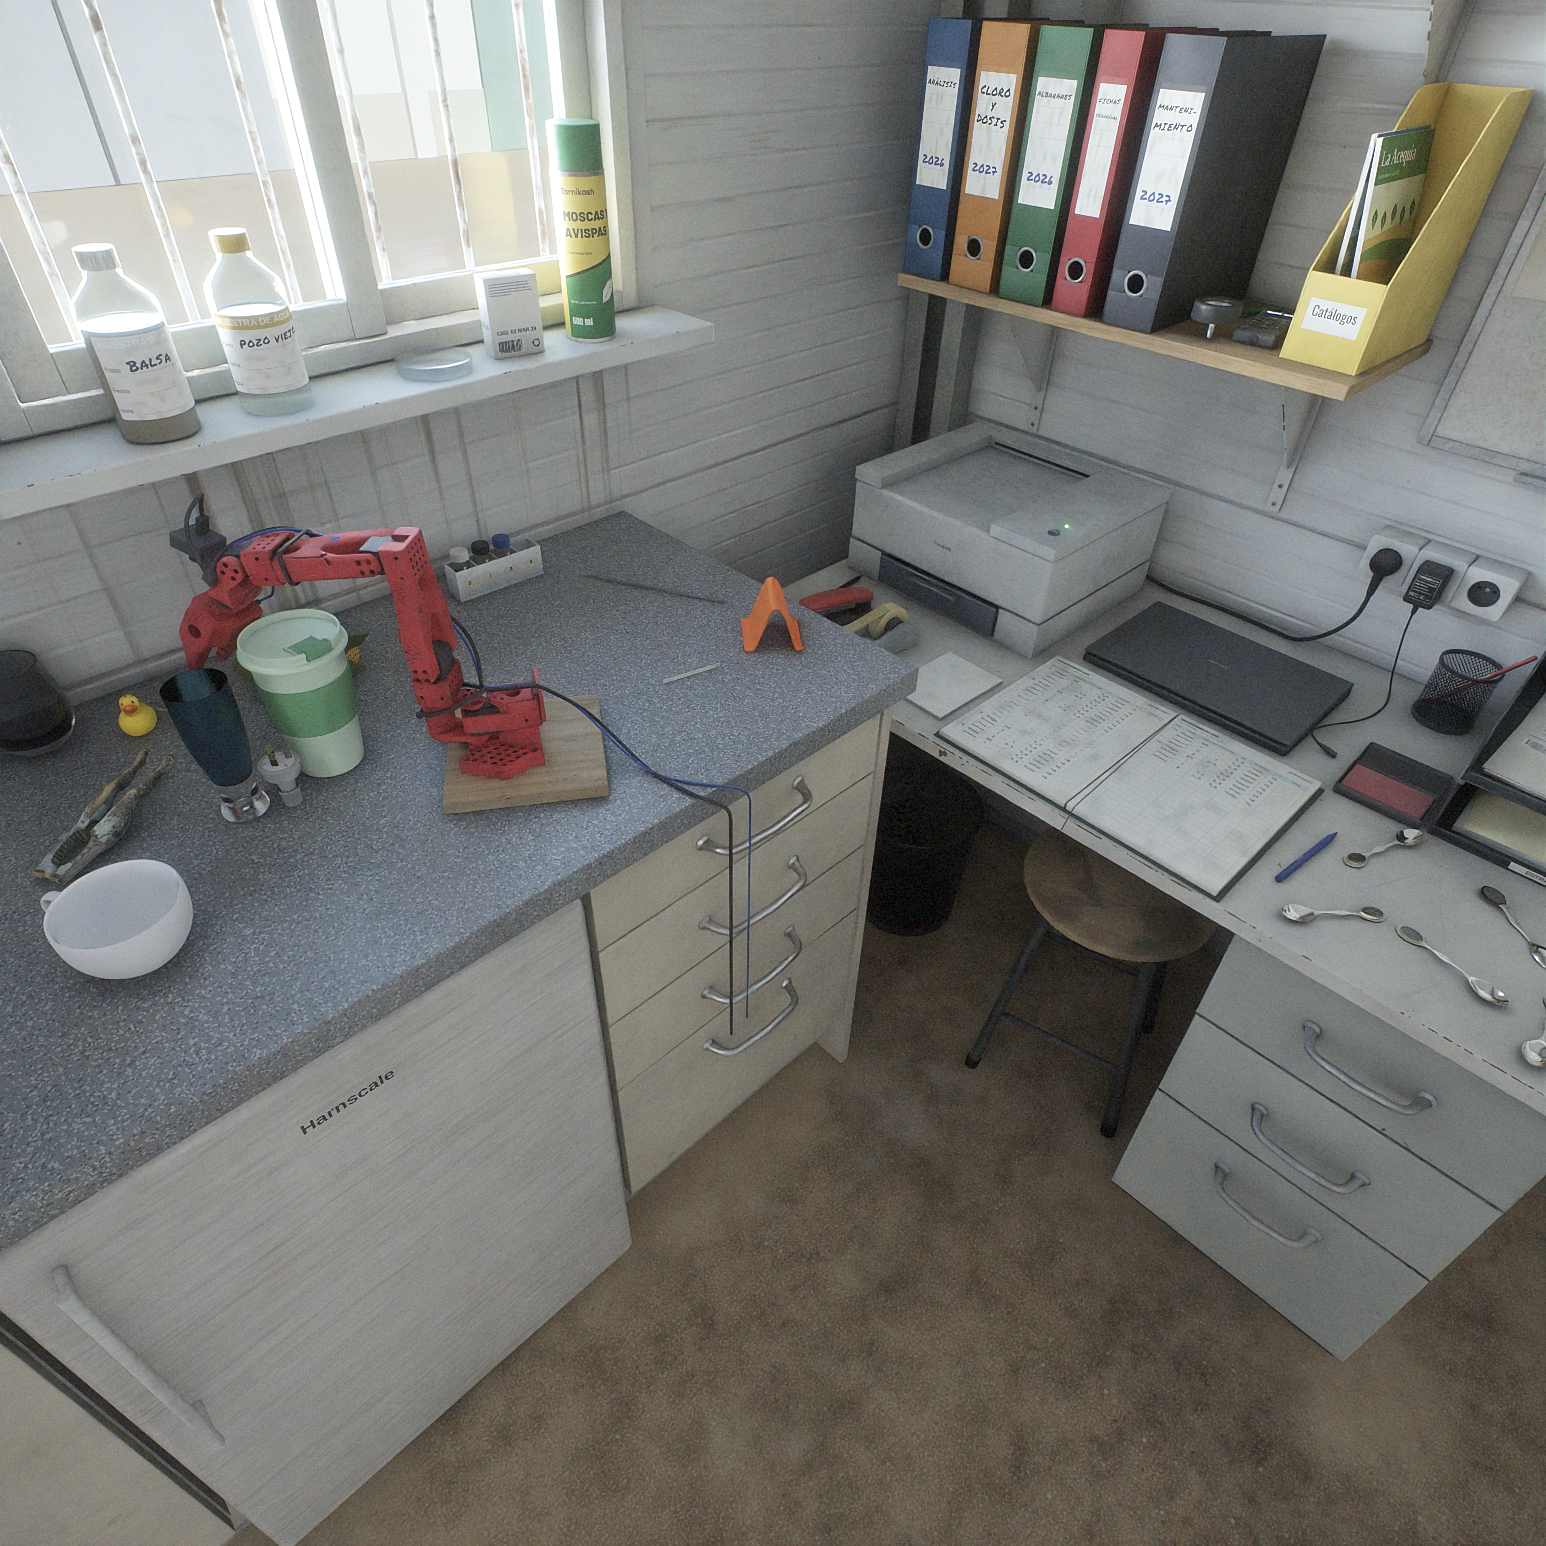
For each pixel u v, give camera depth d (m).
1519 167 1.178
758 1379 1.403
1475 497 1.355
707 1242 1.551
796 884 1.273
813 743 1.137
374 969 0.841
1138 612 1.653
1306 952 1.080
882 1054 1.830
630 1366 1.411
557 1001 1.049
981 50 1.287
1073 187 1.305
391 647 1.234
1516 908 1.141
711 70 1.308
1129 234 1.254
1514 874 1.185
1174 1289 1.515
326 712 0.978
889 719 1.308
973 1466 1.328
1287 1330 1.474
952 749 1.346
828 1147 1.683
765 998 1.455
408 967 0.844
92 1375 0.828
